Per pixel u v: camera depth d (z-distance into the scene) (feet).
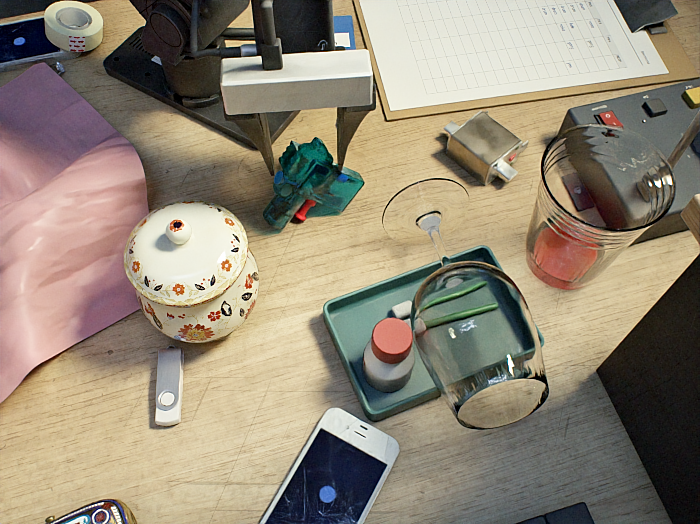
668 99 2.067
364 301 1.858
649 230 1.918
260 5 1.232
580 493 1.630
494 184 2.076
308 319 1.848
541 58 2.320
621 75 2.284
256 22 1.568
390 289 1.870
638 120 2.025
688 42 2.385
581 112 2.038
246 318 1.731
